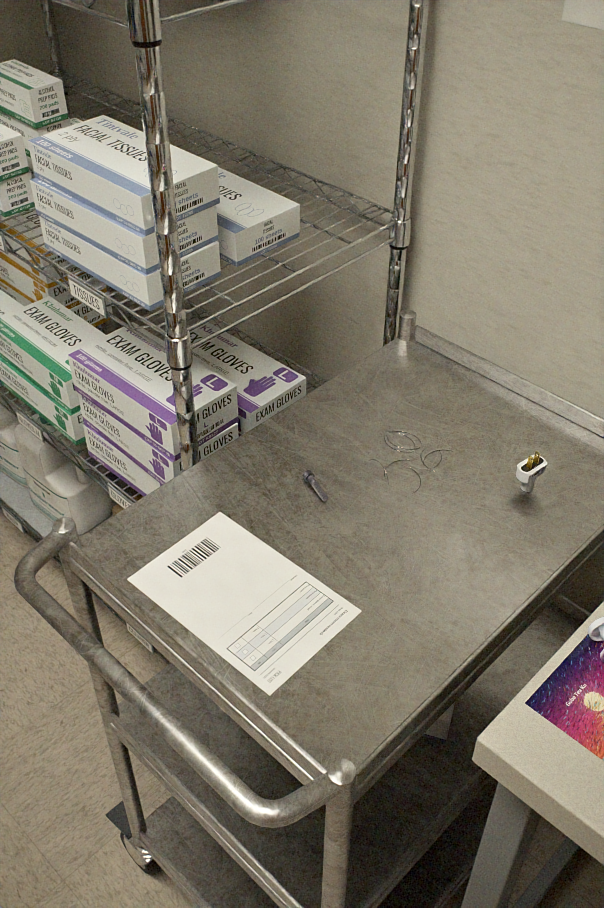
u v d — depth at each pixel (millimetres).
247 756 1189
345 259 1494
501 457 1128
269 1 1342
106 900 1534
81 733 1771
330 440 1151
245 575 981
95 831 1624
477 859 983
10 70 1294
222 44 1458
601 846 713
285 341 1725
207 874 1407
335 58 1304
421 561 998
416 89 1178
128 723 1225
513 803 873
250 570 987
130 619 948
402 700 865
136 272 1098
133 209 1049
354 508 1060
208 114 1566
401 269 1356
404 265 1356
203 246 1140
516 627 931
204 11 891
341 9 1254
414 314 1300
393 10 1195
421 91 1225
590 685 807
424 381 1246
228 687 847
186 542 1018
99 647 864
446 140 1234
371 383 1242
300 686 876
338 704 861
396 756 831
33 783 1692
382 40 1230
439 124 1230
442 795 1149
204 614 941
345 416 1188
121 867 1576
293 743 803
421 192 1309
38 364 1469
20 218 1718
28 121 1278
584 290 1191
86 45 1726
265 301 1710
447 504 1065
